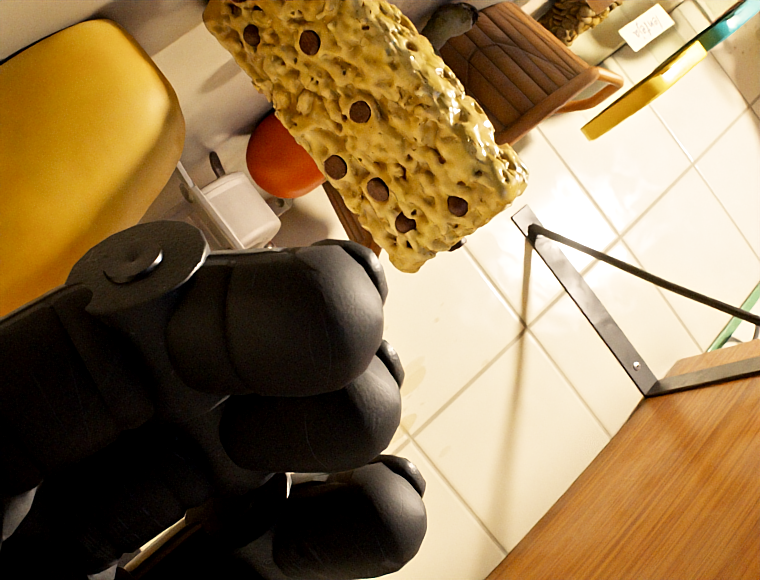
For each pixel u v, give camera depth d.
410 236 0.189
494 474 0.668
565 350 0.725
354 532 0.095
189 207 0.262
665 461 0.604
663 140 0.841
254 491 0.102
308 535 0.097
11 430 0.068
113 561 0.089
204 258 0.076
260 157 0.337
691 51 0.626
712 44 0.664
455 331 0.686
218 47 0.227
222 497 0.097
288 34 0.182
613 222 0.784
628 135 0.822
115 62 0.150
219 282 0.074
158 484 0.088
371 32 0.171
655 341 0.769
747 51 0.945
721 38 0.658
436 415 0.661
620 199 0.795
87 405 0.071
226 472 0.094
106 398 0.073
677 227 0.817
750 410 0.574
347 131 0.185
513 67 0.440
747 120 0.909
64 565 0.081
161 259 0.077
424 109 0.171
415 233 0.189
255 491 0.102
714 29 0.658
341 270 0.074
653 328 0.772
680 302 0.794
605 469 0.671
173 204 0.368
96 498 0.085
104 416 0.073
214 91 0.262
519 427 0.688
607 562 0.530
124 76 0.150
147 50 0.193
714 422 0.601
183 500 0.091
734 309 0.611
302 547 0.097
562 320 0.731
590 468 0.695
